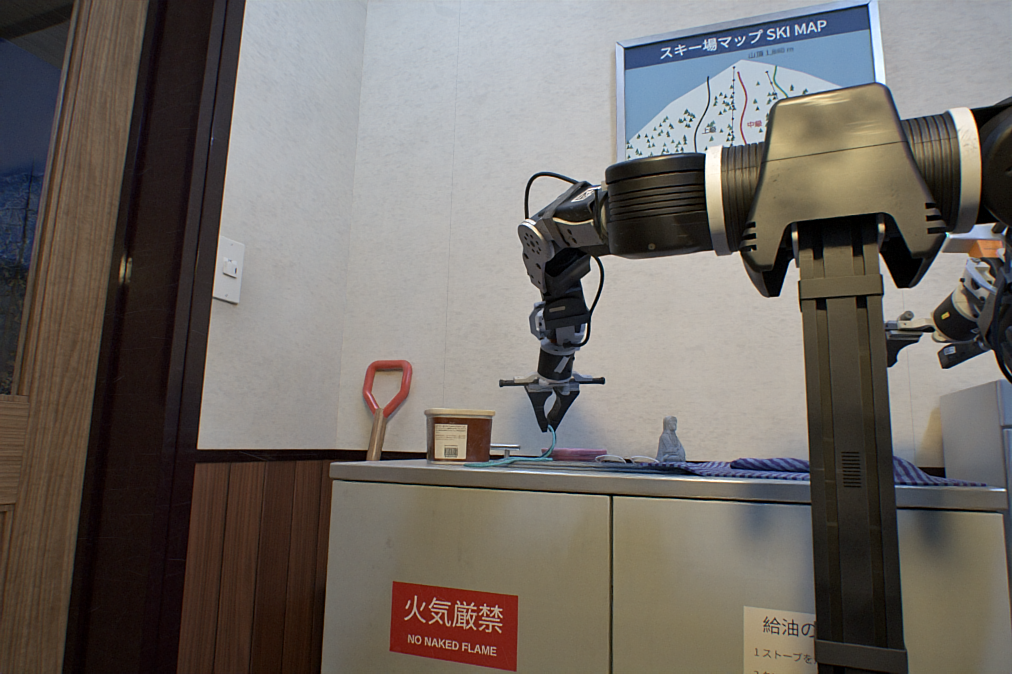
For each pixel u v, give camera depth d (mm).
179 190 1150
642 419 1285
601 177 1402
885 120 506
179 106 1188
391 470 984
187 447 1110
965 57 1182
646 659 815
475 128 1537
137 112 1210
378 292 1557
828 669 484
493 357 1422
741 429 1216
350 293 1586
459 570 923
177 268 1119
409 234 1553
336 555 998
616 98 1396
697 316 1280
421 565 945
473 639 898
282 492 1349
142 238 1164
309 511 1428
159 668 1036
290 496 1372
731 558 799
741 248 545
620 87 1396
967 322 755
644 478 850
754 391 1219
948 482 746
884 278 1171
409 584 946
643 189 590
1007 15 1167
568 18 1497
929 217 506
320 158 1512
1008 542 802
